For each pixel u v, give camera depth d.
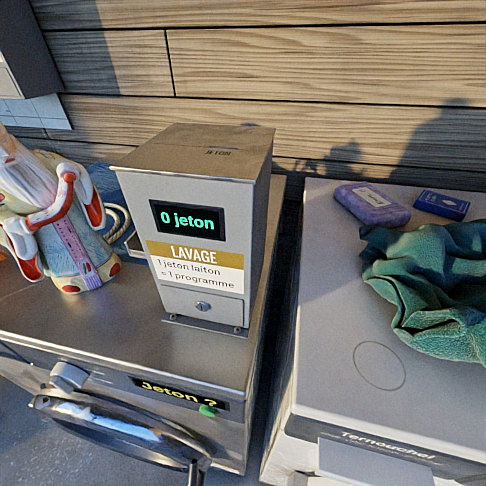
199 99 0.657
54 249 0.326
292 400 0.271
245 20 0.532
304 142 0.665
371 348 0.311
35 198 0.273
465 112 0.547
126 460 0.894
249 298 0.286
